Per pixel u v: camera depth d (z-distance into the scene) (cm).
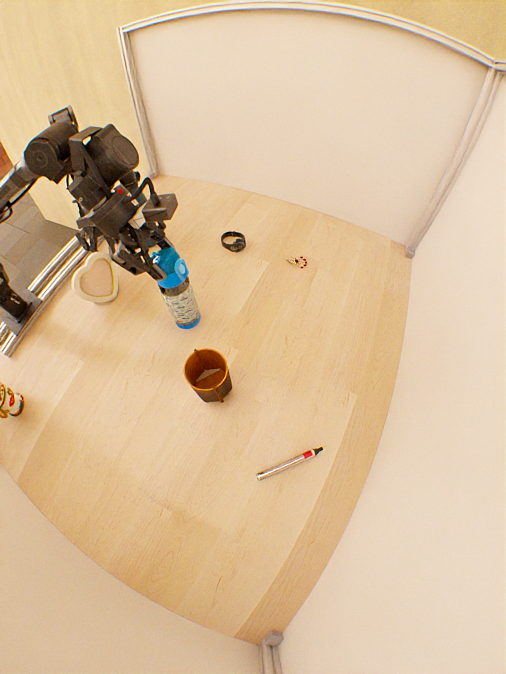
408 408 42.2
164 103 68.4
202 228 79.6
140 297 66.6
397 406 47.3
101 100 79.8
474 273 33.6
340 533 38.6
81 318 63.8
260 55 45.3
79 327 62.4
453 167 45.1
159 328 61.9
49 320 63.7
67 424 49.5
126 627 19.7
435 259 53.5
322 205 81.0
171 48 48.5
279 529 39.9
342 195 74.0
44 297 64.4
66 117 49.1
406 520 24.9
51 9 31.3
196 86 59.6
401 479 32.3
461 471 20.5
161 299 66.2
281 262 71.8
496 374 21.7
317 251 74.0
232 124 68.5
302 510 41.7
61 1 28.8
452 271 42.6
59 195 168.5
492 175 29.5
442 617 8.1
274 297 65.9
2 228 229.3
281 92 53.5
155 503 42.3
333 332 60.8
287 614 29.6
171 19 38.3
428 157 49.2
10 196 27.1
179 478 45.2
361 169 63.3
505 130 22.9
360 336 60.1
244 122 66.4
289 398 53.3
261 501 42.9
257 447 48.4
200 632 25.7
